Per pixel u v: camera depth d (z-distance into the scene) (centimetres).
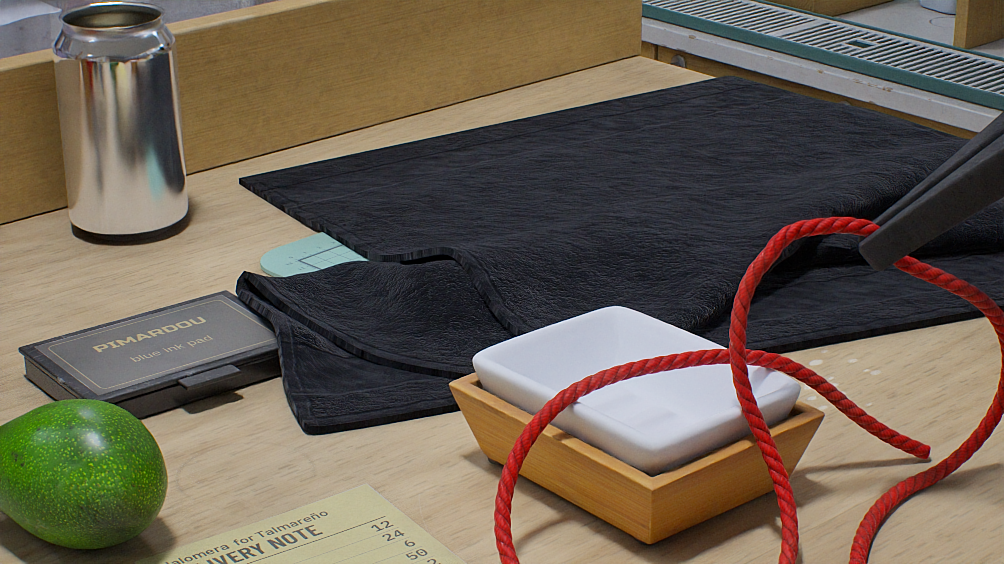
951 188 72.8
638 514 74.3
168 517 78.2
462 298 93.4
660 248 98.0
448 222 107.0
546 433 76.7
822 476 80.9
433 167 116.5
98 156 103.9
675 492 73.7
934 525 77.0
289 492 80.0
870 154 117.7
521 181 113.2
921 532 76.5
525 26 131.8
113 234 105.7
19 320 96.7
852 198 103.3
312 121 121.8
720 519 77.6
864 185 104.8
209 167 117.6
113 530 73.4
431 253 97.0
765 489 78.6
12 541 76.5
